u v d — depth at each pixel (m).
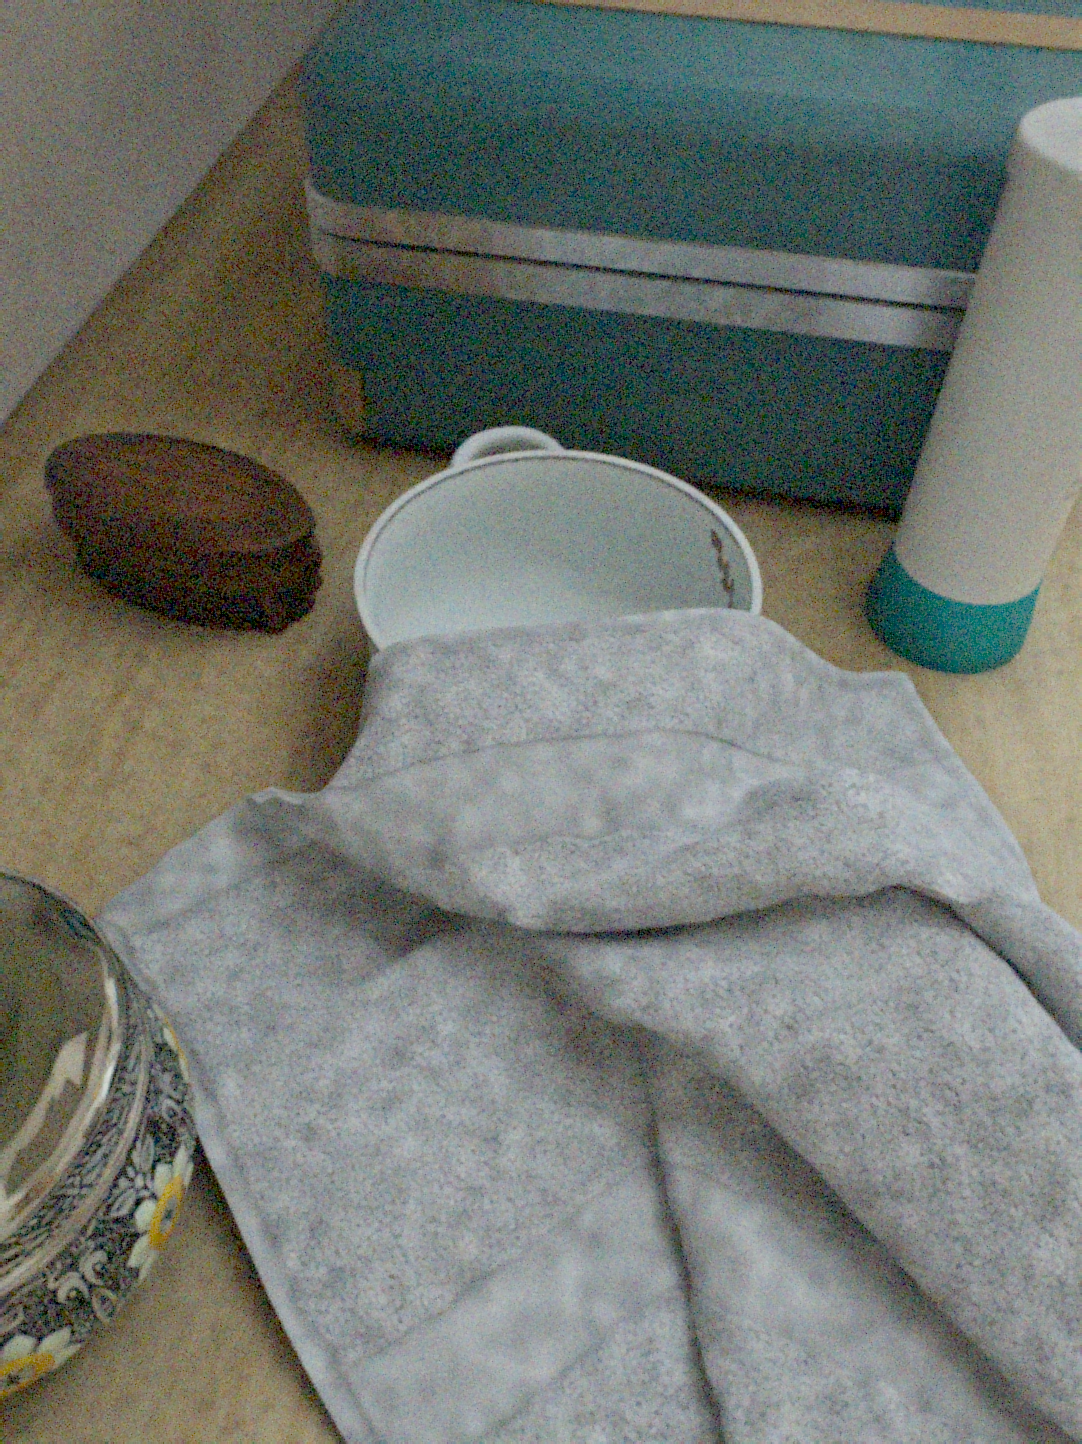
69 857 0.426
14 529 0.539
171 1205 0.312
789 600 0.517
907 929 0.326
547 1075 0.362
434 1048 0.366
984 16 0.488
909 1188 0.307
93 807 0.440
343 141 0.470
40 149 0.588
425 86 0.452
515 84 0.448
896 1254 0.311
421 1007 0.372
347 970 0.394
